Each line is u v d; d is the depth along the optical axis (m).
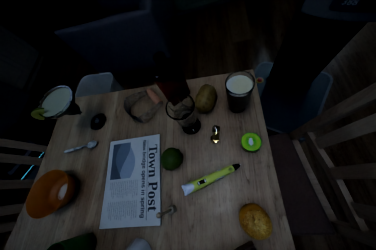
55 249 0.416
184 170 0.481
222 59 1.534
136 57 1.188
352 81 1.175
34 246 0.507
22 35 2.396
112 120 0.621
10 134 1.478
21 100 1.791
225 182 0.441
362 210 0.491
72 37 1.045
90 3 1.699
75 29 0.998
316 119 0.564
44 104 0.494
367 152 1.004
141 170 0.505
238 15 1.698
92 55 1.177
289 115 0.943
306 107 0.937
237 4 1.762
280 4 1.608
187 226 0.423
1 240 1.380
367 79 1.159
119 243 0.449
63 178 0.560
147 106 0.605
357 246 0.874
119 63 1.249
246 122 0.489
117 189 0.501
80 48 1.123
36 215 0.485
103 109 0.655
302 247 0.912
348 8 0.381
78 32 1.010
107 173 0.531
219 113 0.522
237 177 0.438
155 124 0.566
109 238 0.461
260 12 1.637
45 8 1.771
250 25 1.607
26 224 0.542
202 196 0.441
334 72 1.229
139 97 0.619
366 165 0.452
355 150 1.019
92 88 1.239
